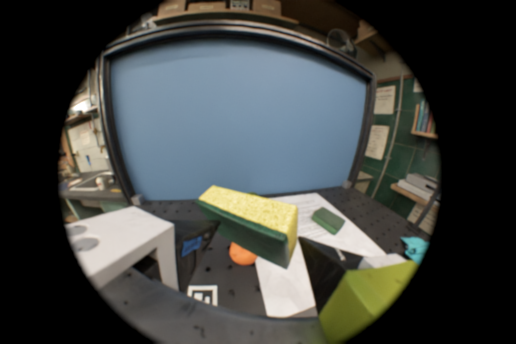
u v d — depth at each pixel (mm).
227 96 325
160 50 220
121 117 273
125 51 176
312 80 335
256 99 342
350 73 330
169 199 432
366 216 327
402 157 517
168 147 354
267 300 150
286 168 464
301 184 512
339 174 534
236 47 262
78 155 711
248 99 339
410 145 447
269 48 275
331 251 51
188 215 359
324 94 361
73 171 614
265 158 431
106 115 229
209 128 356
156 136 330
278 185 491
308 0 361
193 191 436
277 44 269
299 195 489
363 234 258
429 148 317
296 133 410
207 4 353
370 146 790
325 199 453
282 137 408
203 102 320
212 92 312
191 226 57
